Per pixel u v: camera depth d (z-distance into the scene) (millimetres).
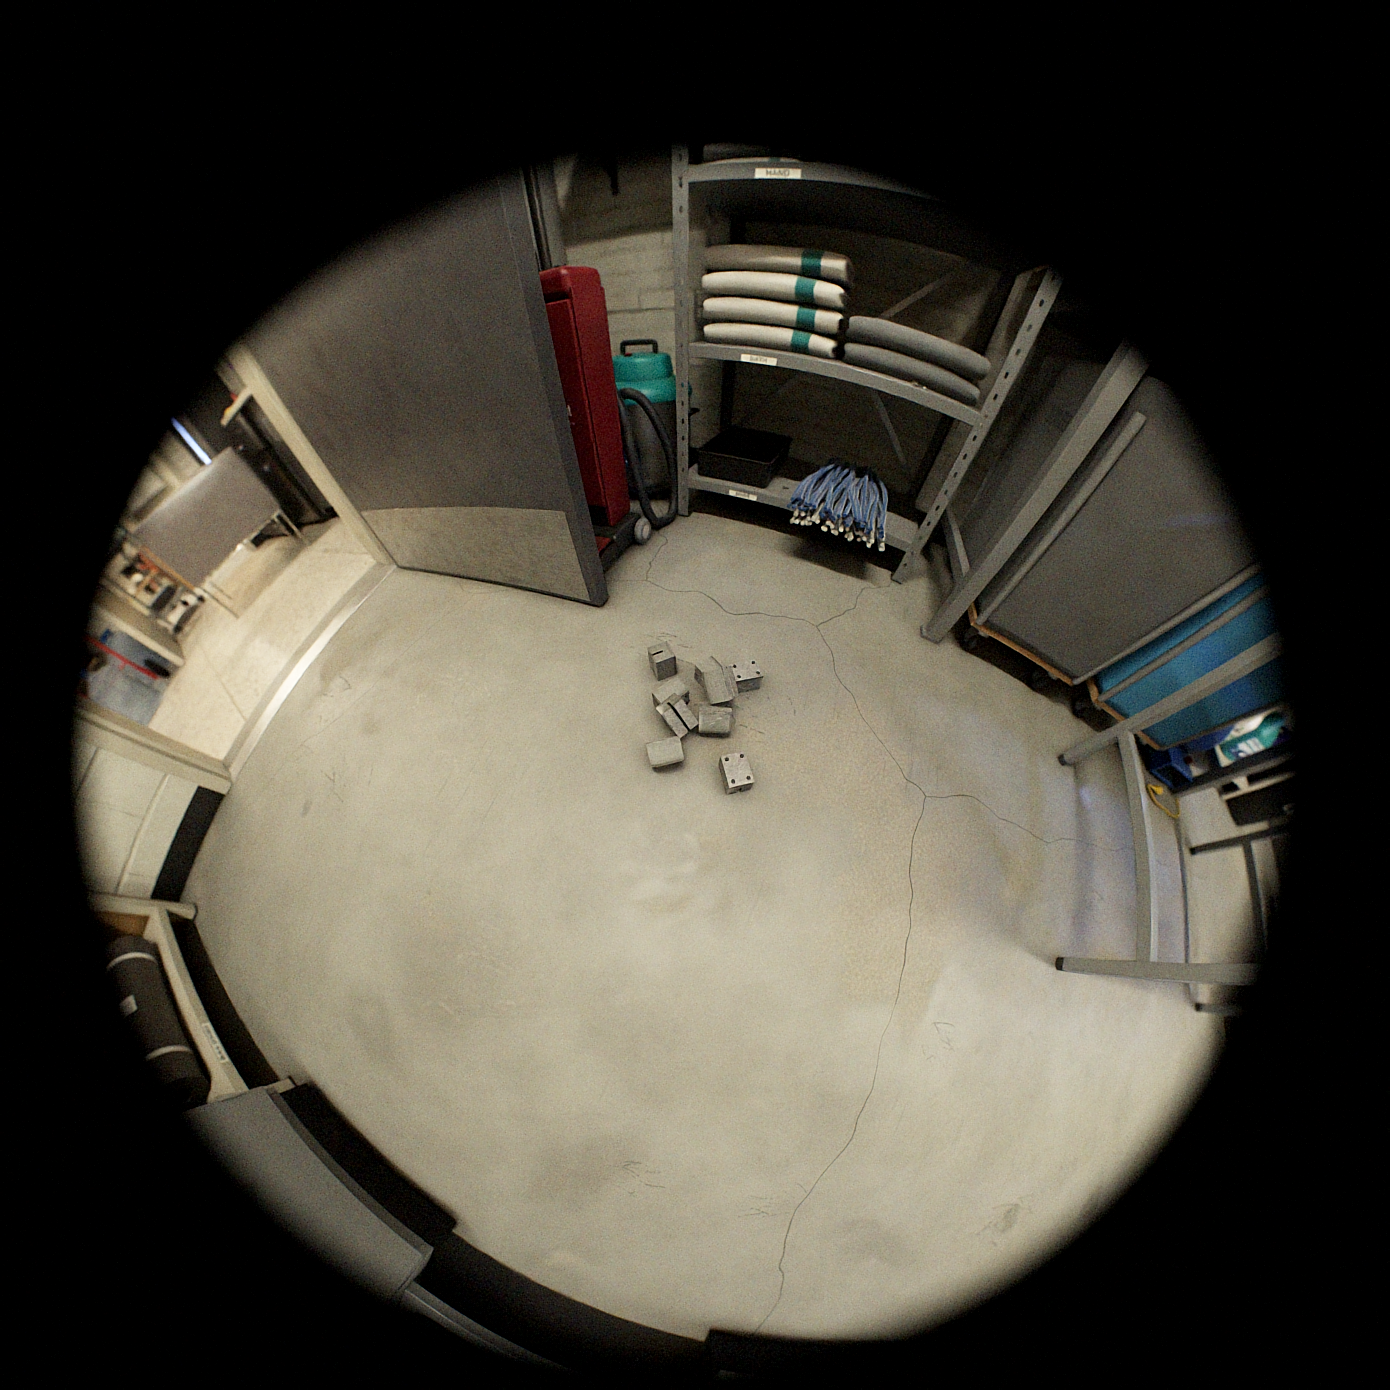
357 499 649
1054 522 360
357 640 808
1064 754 612
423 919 508
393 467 519
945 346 339
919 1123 355
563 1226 290
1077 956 439
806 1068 419
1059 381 274
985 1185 271
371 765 632
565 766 630
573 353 401
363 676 744
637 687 699
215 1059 227
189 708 762
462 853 561
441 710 687
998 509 571
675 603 800
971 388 384
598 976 486
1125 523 268
